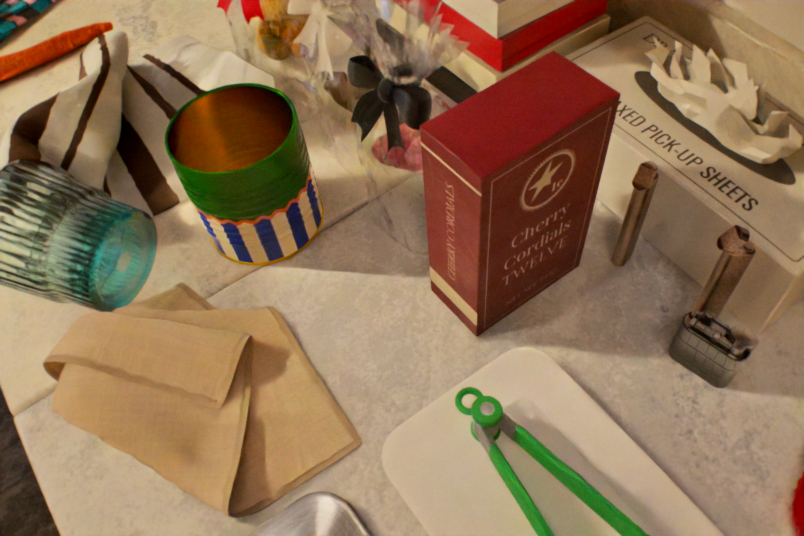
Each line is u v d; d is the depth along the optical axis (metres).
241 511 0.346
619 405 0.365
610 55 0.442
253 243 0.424
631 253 0.417
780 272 0.340
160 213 0.479
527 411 0.363
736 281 0.346
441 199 0.329
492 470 0.346
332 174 0.487
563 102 0.306
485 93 0.314
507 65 0.449
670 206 0.390
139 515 0.353
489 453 0.336
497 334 0.397
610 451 0.344
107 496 0.360
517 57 0.450
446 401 0.367
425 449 0.354
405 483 0.343
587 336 0.391
